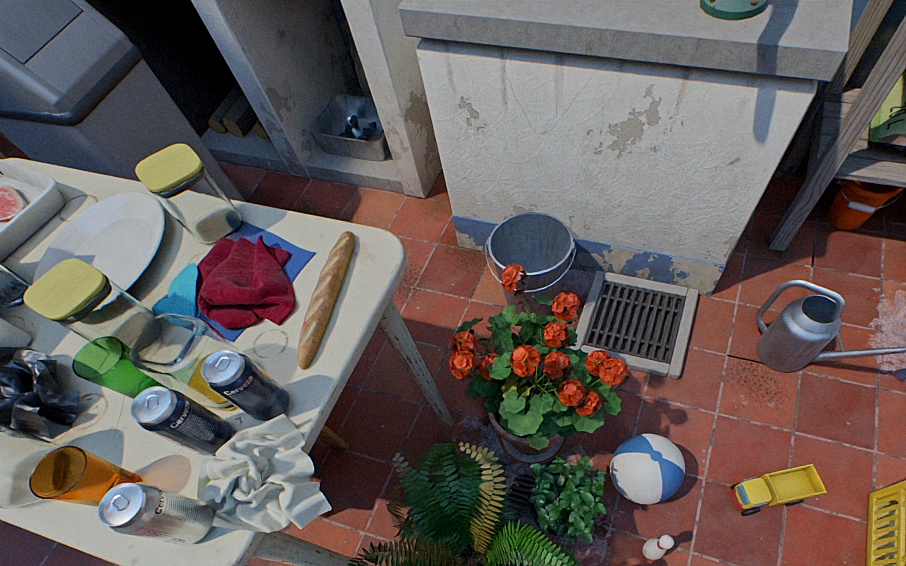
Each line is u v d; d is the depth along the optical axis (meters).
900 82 1.322
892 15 1.327
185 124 1.396
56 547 1.337
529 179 1.348
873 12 1.282
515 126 1.212
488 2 1.007
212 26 1.431
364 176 1.816
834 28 0.886
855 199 1.495
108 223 0.820
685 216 1.299
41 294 0.607
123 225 0.817
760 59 0.911
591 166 1.249
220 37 1.456
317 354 0.684
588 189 1.317
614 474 1.174
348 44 1.890
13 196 0.853
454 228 1.741
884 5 1.263
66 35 1.106
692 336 1.479
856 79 1.484
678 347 1.425
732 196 1.202
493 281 1.625
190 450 0.599
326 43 1.796
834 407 1.349
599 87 1.062
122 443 0.645
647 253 1.456
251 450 0.599
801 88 0.950
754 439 1.326
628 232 1.411
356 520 1.309
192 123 1.929
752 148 1.079
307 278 0.746
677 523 1.245
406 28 1.062
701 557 1.206
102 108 1.179
